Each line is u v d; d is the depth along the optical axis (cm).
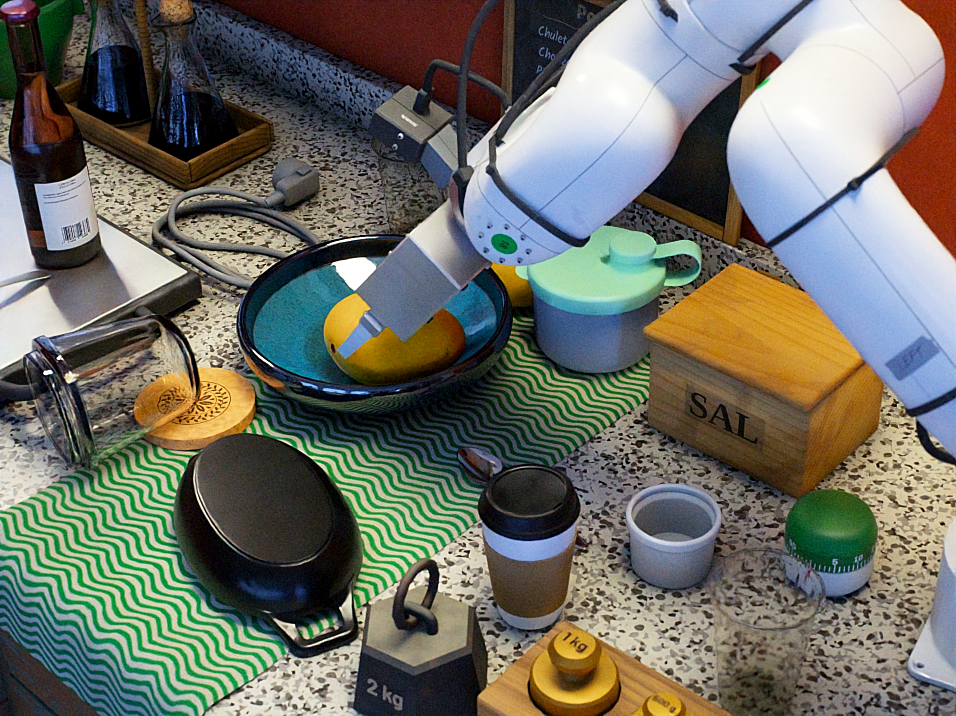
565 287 135.9
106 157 171.3
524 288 145.0
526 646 116.8
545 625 117.7
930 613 117.4
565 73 107.0
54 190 144.3
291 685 114.5
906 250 90.0
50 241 147.1
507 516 111.2
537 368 141.6
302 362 139.3
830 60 94.0
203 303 150.4
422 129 120.2
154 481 131.3
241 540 118.7
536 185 107.1
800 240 92.1
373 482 130.6
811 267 92.7
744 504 127.7
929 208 131.4
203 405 136.9
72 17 180.2
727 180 143.1
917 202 131.9
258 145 169.5
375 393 130.3
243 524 120.0
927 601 119.2
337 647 117.0
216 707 113.1
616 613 119.0
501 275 144.3
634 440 134.0
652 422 134.8
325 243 146.5
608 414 136.5
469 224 112.6
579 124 103.7
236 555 118.0
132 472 132.2
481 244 112.7
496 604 120.0
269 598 117.0
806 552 117.6
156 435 134.1
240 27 182.0
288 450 126.3
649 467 131.4
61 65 182.2
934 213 131.2
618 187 105.5
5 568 125.0
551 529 111.4
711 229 146.1
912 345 91.5
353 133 174.0
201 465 125.2
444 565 123.3
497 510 111.7
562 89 105.4
